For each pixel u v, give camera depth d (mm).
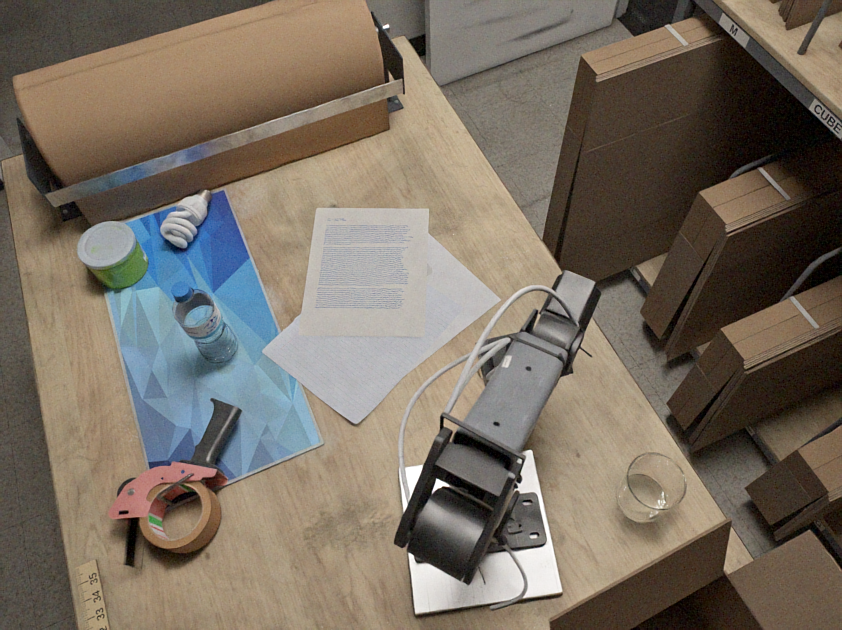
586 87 1509
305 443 1053
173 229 1205
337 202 1302
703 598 875
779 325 1548
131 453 1056
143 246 1255
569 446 1044
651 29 2902
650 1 2998
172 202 1306
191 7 3056
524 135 2606
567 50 2847
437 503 612
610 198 1806
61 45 2944
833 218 1700
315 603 939
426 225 1267
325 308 1179
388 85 1281
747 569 772
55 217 1300
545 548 958
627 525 982
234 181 1329
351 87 1267
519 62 2817
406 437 1058
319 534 986
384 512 1000
